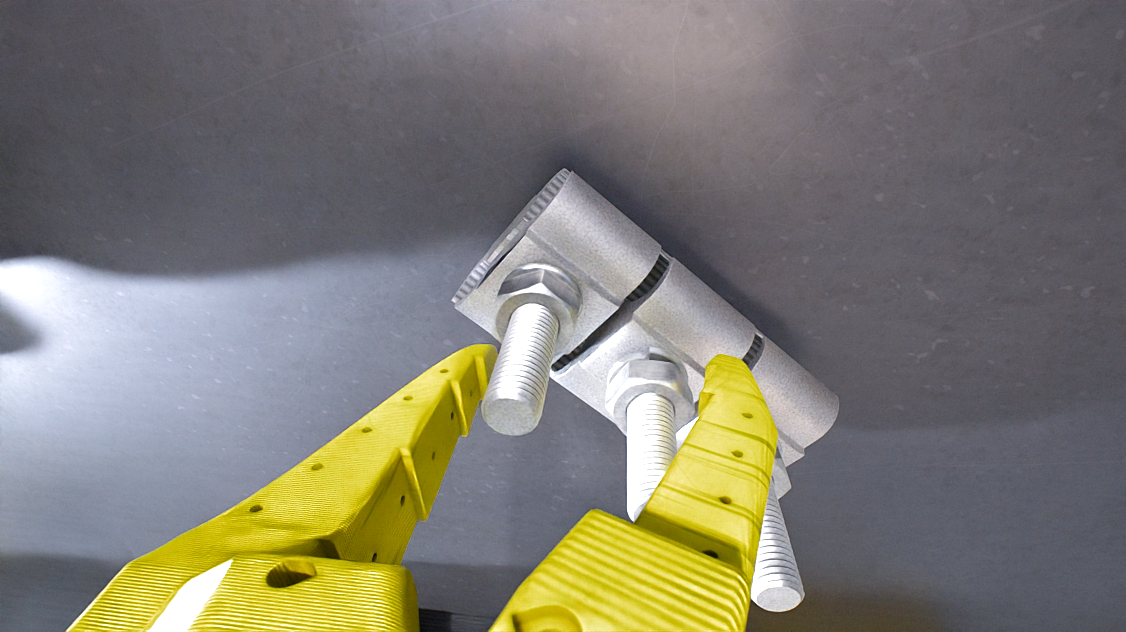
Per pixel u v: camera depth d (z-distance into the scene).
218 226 0.164
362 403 0.193
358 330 0.177
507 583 0.235
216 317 0.181
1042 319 0.149
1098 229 0.136
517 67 0.133
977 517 0.187
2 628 0.307
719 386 0.100
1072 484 0.175
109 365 0.197
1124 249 0.138
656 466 0.104
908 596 0.210
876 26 0.120
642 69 0.130
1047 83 0.122
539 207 0.133
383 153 0.147
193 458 0.217
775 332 0.160
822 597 0.216
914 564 0.201
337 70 0.138
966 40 0.120
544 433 0.190
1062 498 0.179
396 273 0.165
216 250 0.168
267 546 0.070
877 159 0.134
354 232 0.160
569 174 0.123
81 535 0.253
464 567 0.233
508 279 0.121
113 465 0.225
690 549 0.057
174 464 0.220
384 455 0.088
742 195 0.142
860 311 0.154
